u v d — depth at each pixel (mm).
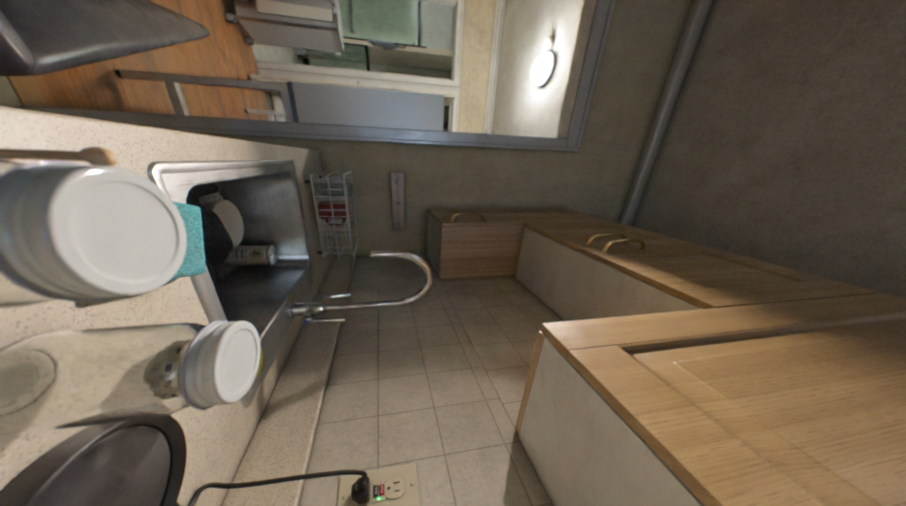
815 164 1004
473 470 487
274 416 561
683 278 672
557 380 412
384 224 1488
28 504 182
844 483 232
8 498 183
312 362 712
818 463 247
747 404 307
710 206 1332
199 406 197
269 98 3422
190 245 313
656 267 739
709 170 1328
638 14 1284
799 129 1038
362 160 1328
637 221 1718
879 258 886
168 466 304
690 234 1426
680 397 312
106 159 147
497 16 3301
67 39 445
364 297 1078
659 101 1477
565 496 409
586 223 1250
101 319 260
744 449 256
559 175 1562
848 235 942
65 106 1165
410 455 508
